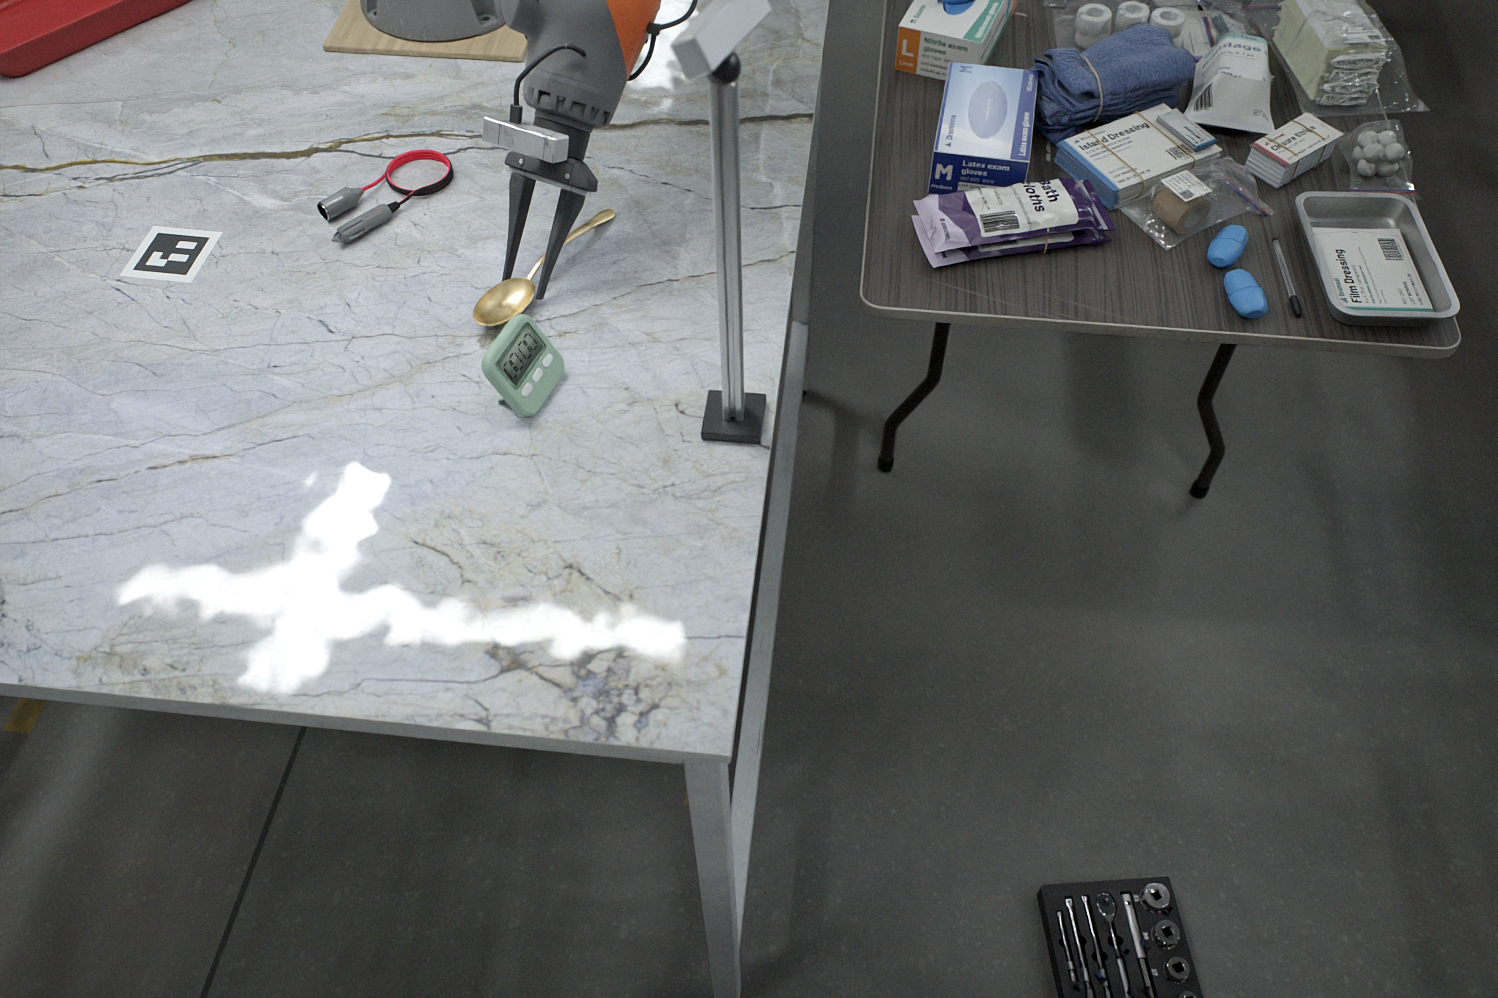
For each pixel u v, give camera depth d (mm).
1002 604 2116
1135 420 2372
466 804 1902
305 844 1866
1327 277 1498
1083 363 2468
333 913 1800
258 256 1355
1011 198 1569
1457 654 2043
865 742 1958
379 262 1346
